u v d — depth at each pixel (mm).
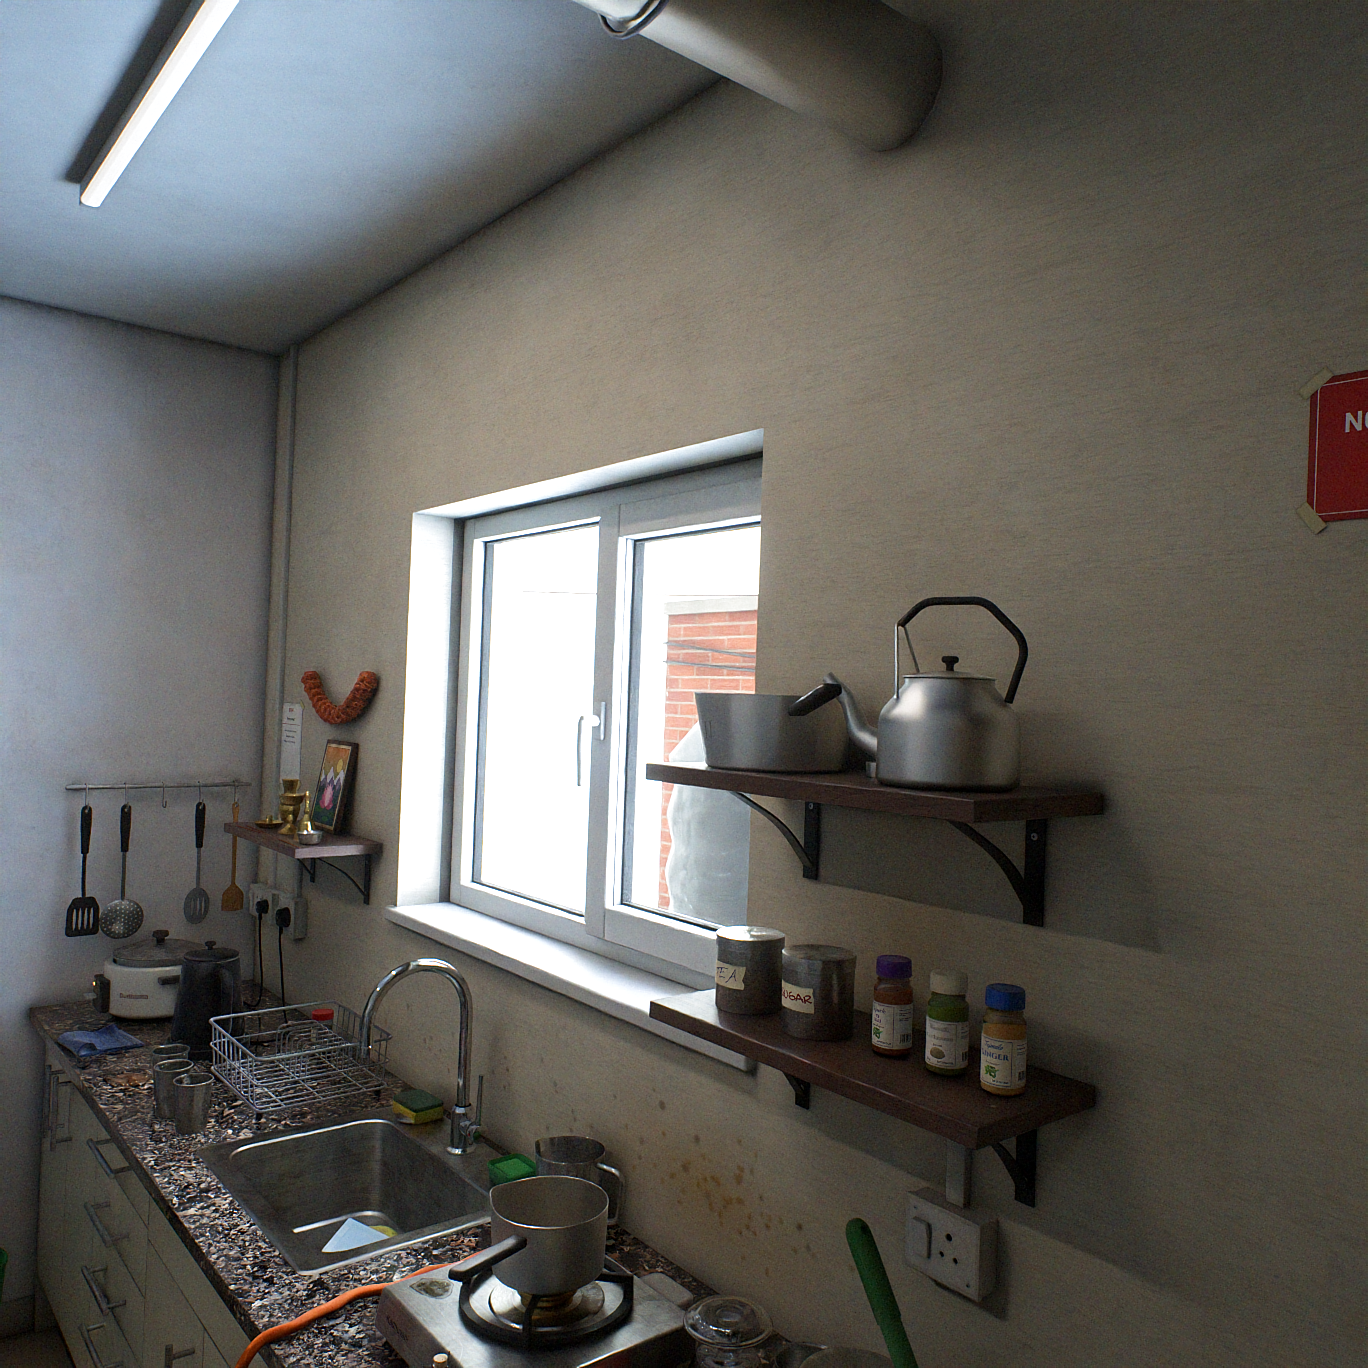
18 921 2806
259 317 2869
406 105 1797
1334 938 980
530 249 2114
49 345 2838
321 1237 2047
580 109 1790
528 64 1667
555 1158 1803
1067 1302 1165
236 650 3134
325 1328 1463
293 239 2356
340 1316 1492
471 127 1860
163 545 3012
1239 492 1059
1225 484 1070
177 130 1906
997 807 1036
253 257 2464
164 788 2973
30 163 2048
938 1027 1158
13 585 2793
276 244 2386
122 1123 2111
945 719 1103
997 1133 1041
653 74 1682
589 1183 1501
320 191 2122
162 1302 1944
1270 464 1038
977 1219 1231
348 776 2635
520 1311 1404
